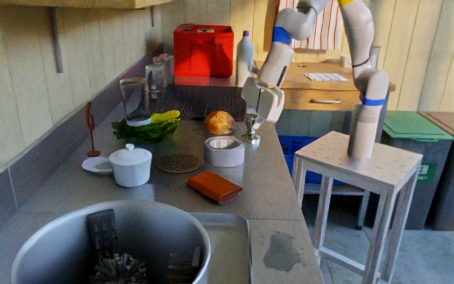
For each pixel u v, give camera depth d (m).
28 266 0.363
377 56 2.012
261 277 0.610
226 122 1.192
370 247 1.361
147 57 1.956
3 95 0.733
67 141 0.998
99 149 1.065
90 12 1.179
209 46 1.909
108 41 1.363
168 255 0.458
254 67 1.116
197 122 1.304
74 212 0.418
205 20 2.392
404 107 2.593
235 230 0.716
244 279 0.596
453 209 2.233
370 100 1.332
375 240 1.343
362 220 2.259
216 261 0.633
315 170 1.426
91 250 0.439
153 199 0.824
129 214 0.446
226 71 1.959
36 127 0.865
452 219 2.262
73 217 0.416
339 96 1.976
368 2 2.339
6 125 0.746
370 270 1.395
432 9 2.349
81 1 0.650
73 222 0.417
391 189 1.250
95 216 0.421
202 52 1.920
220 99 1.561
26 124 0.821
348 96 1.976
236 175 0.942
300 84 1.929
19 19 0.781
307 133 2.675
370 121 1.371
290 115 2.625
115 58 1.454
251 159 1.033
